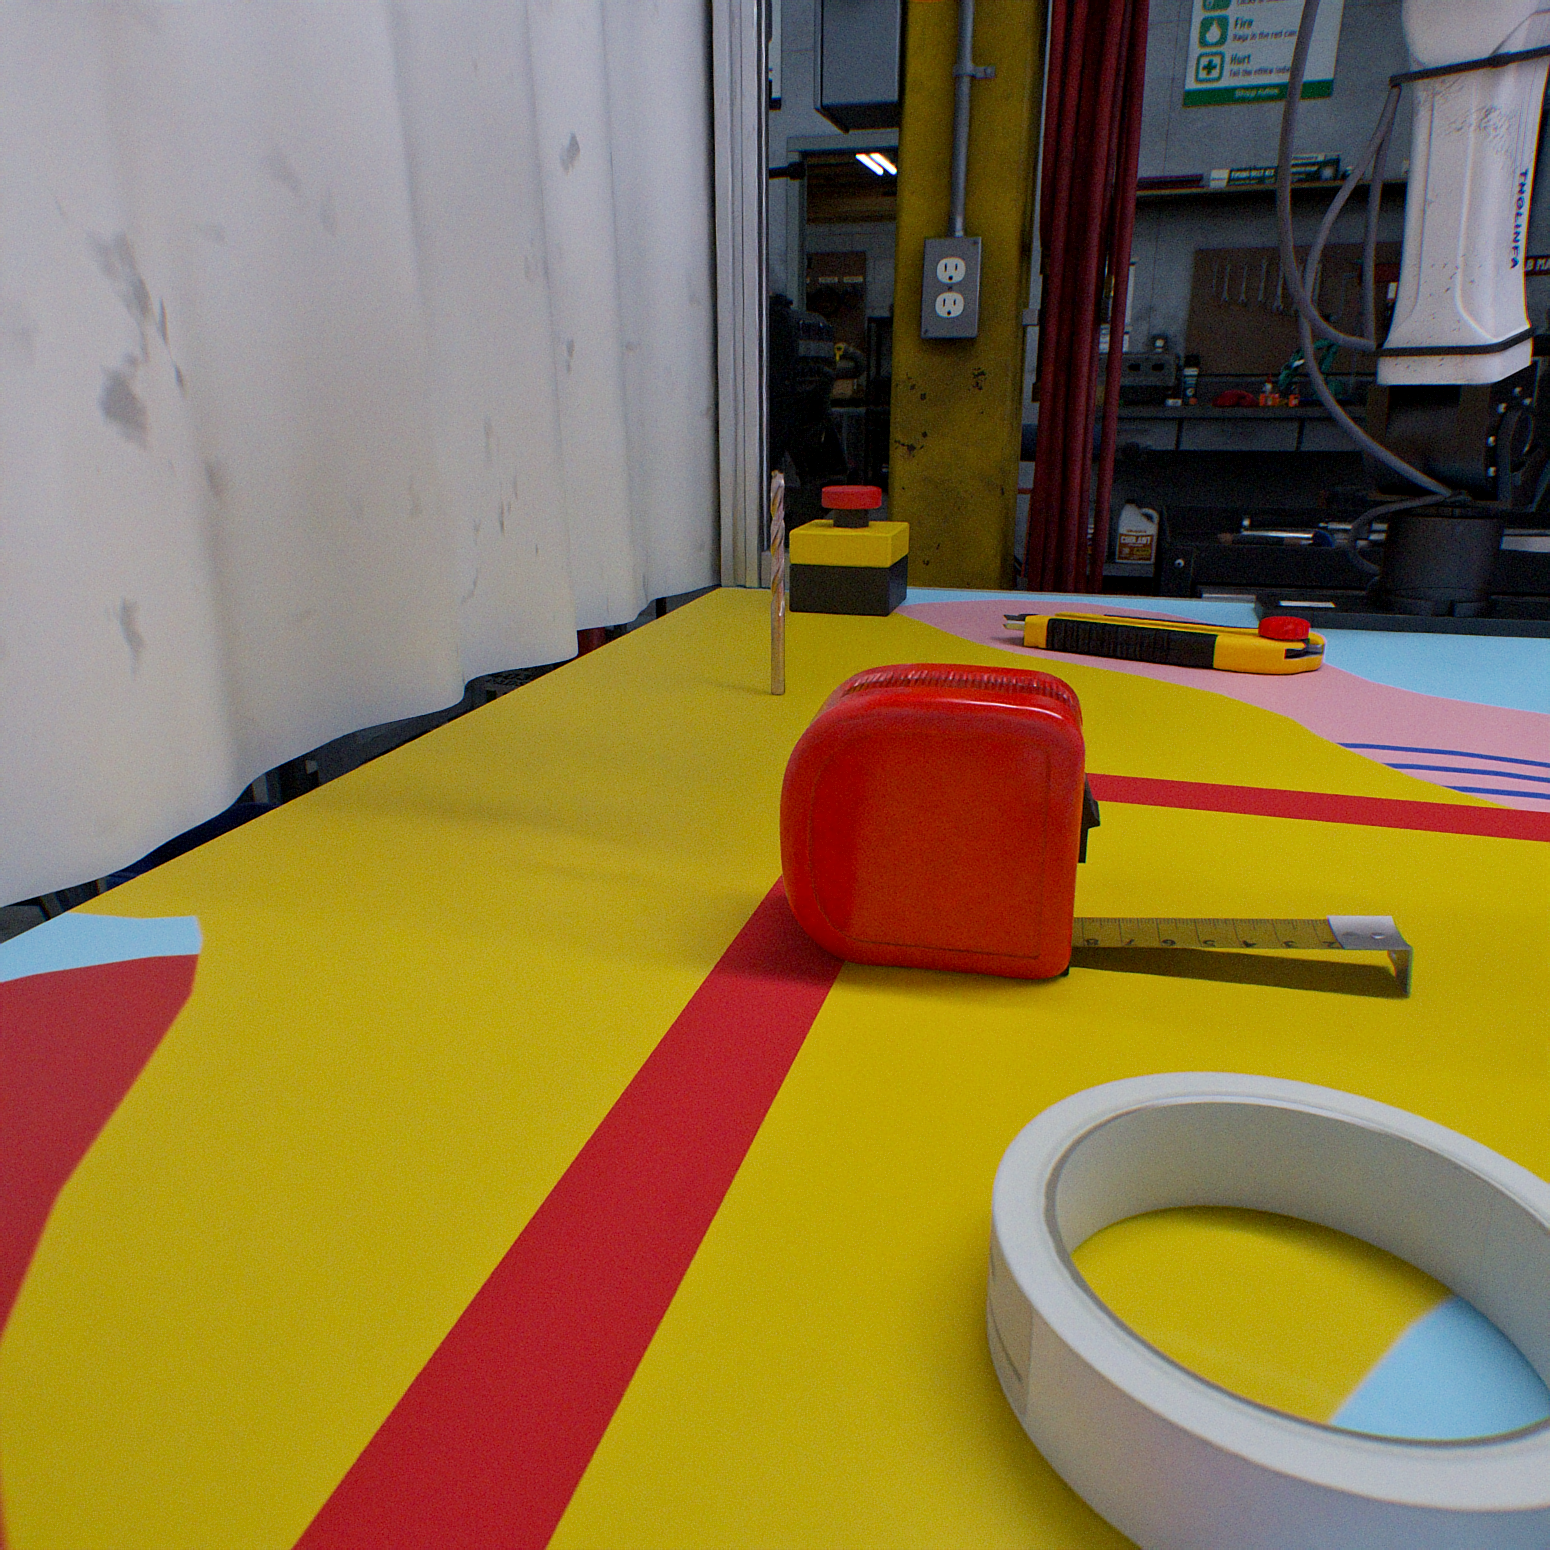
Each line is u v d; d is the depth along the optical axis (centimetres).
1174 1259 22.7
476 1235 23.3
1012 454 163.5
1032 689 32.3
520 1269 22.4
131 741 40.7
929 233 155.6
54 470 36.8
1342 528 179.7
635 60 77.0
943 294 152.8
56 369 36.9
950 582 167.6
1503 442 70.8
